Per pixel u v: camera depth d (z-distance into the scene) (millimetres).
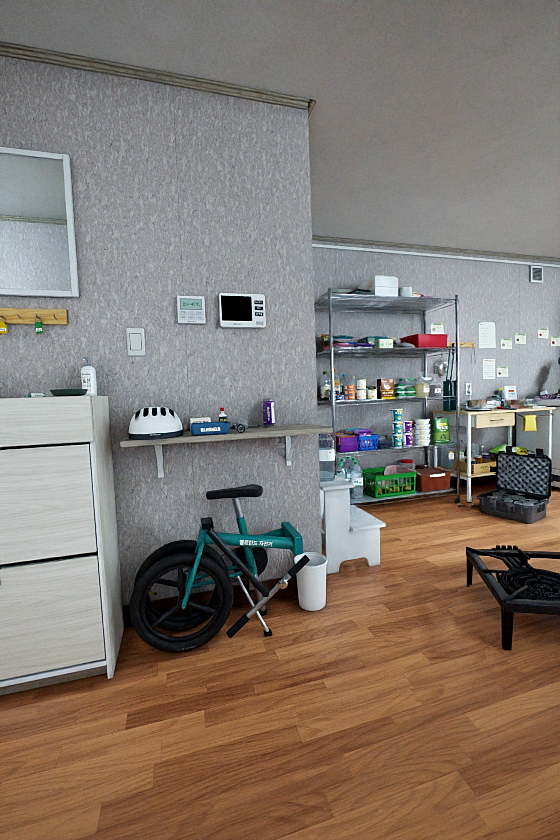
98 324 1537
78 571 1277
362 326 3383
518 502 2766
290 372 1779
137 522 1621
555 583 1573
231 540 1468
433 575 1979
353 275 3332
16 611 1230
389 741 1044
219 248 1656
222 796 914
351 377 3264
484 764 966
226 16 1315
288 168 1724
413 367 3555
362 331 3386
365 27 1374
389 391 3025
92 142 1494
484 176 2383
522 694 1184
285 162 1718
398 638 1483
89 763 1010
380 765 976
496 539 2415
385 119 1852
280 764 990
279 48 1447
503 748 1007
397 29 1386
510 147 2100
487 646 1415
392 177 2362
